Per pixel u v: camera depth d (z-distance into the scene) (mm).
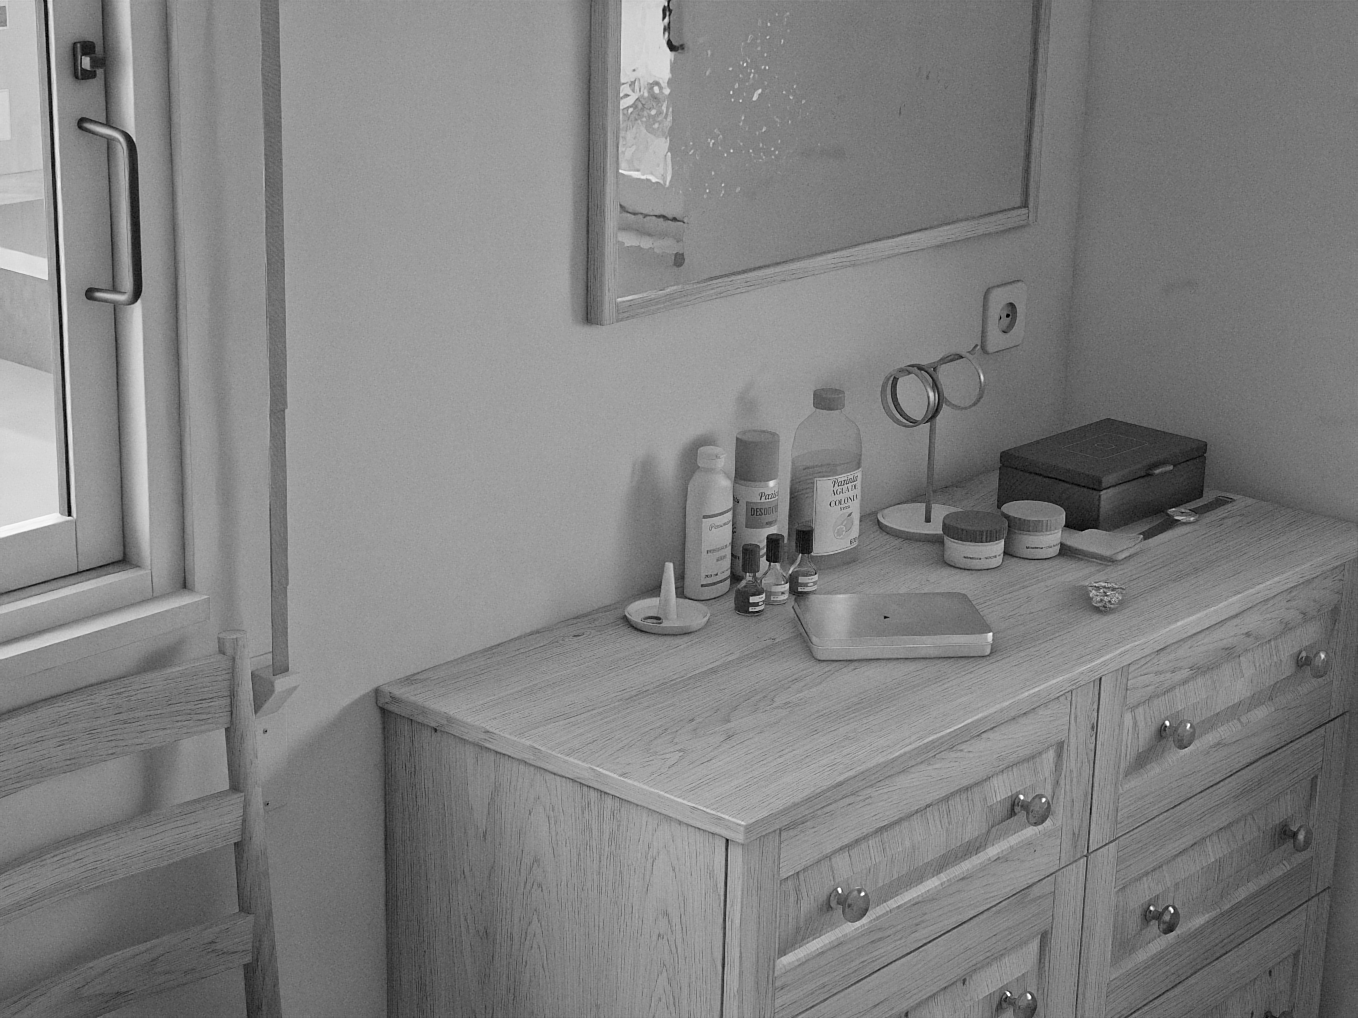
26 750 2348
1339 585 3250
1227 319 3394
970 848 2746
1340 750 3352
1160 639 2917
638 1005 2569
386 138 2561
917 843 2659
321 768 2676
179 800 2543
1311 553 3184
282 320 2466
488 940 2693
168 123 2378
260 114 2438
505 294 2729
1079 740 2856
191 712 2468
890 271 3222
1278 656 3172
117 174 2381
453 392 2703
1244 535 3243
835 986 2601
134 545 2481
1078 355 3551
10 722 2327
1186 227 3404
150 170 2374
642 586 2995
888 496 3320
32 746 2353
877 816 2593
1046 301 3496
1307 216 3291
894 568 3094
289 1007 2715
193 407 2452
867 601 2907
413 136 2587
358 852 2742
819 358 3152
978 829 2741
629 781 2497
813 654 2808
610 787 2514
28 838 2416
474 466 2749
